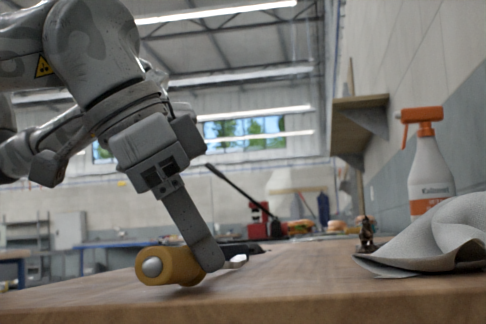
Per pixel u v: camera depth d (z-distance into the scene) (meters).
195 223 0.429
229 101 15.445
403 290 0.350
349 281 0.425
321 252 0.938
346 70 4.661
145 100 0.435
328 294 0.356
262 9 9.919
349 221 3.091
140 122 0.403
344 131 2.741
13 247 12.236
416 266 0.426
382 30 2.119
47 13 0.427
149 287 0.486
